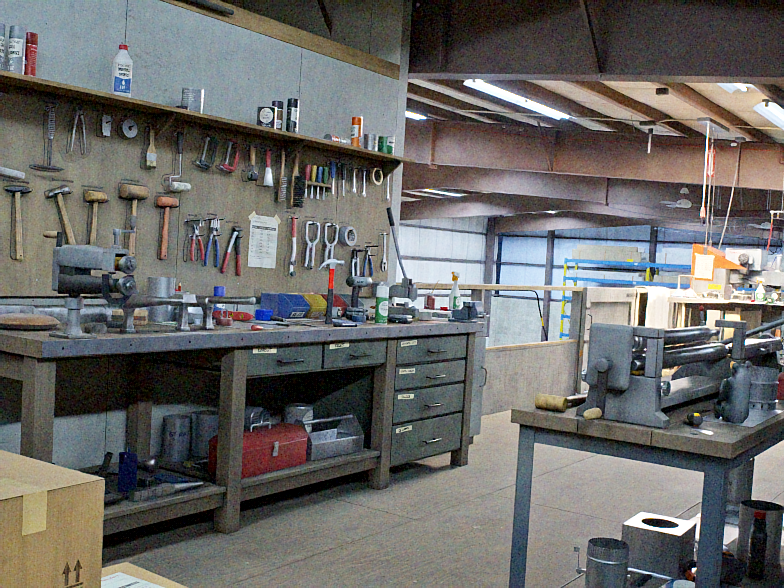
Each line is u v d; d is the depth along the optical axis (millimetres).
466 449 5526
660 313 10382
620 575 2745
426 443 5094
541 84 10610
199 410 4566
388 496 4698
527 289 7847
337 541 3899
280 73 5031
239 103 4793
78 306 3212
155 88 4335
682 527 3110
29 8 3766
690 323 10238
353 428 4844
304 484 4342
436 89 12157
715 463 2271
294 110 4921
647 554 3070
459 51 5988
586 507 4697
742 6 4933
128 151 4192
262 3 6662
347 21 6197
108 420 4242
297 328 4199
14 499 1510
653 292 10158
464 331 5314
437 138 14781
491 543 3996
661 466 5811
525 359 7938
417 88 12253
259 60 4891
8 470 1680
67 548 1608
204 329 3876
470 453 5892
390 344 4801
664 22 5188
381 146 5648
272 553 3690
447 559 3745
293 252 5110
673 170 12526
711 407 2831
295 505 4423
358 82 5600
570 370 8728
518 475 2593
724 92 9329
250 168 4845
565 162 13470
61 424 4034
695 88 9510
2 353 3257
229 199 4736
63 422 4042
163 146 4357
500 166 14105
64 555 1604
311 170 5196
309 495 4625
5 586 1503
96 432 4191
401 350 4900
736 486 4108
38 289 3858
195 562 3524
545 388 8305
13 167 3724
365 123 5685
